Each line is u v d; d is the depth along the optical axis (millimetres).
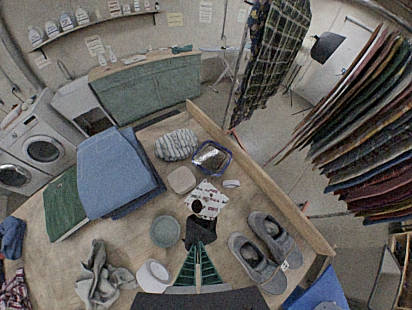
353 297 361
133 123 1803
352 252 691
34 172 851
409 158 169
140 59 1190
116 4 696
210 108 2156
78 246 298
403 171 204
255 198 482
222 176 524
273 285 271
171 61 1420
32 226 264
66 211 299
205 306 52
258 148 1746
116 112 1475
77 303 178
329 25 1395
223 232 405
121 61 1249
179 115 713
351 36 1198
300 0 258
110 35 1008
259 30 423
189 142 564
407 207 169
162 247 341
